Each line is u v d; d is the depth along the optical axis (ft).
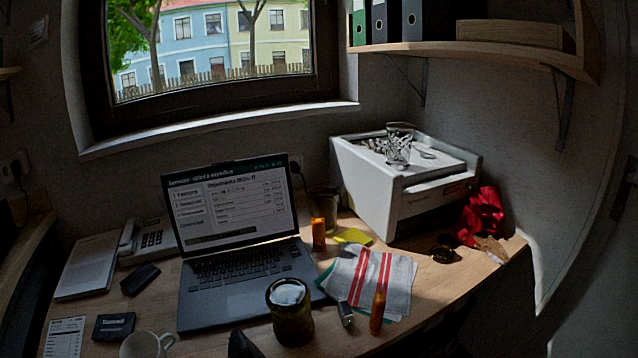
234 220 1.999
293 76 2.930
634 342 0.646
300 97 3.145
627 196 1.022
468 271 1.748
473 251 1.944
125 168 2.188
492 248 1.884
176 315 1.480
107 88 2.067
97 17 1.642
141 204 2.410
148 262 1.870
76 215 2.074
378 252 2.033
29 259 1.261
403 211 1.998
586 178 1.326
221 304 1.537
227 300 1.569
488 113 2.175
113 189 2.202
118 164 2.137
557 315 1.797
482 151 2.362
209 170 1.874
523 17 1.441
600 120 1.091
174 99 2.471
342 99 3.308
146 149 2.221
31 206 1.673
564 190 1.556
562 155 1.524
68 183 1.916
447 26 1.680
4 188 1.398
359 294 1.656
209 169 1.873
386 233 2.053
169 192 1.794
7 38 0.793
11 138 1.316
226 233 1.991
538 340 2.008
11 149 1.354
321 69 3.027
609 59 0.801
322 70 3.038
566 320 1.666
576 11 0.557
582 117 1.255
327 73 3.081
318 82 3.088
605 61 0.851
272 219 2.100
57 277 2.136
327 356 1.262
